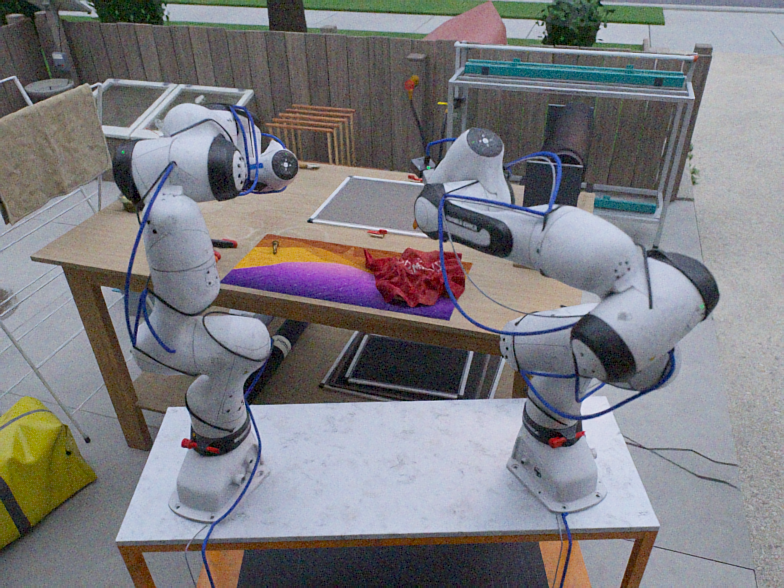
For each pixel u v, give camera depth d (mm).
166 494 1333
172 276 1060
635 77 3290
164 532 1256
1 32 4485
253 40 4283
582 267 865
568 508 1279
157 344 1141
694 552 2018
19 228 3926
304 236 1982
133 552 1264
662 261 872
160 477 1370
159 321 1123
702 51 3590
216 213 2124
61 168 2124
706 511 2145
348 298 1690
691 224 3848
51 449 2070
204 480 1267
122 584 1954
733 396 2605
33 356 2883
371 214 2102
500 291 1711
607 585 1930
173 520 1279
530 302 1666
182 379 2382
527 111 4006
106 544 2071
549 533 1257
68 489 2190
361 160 4540
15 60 4626
